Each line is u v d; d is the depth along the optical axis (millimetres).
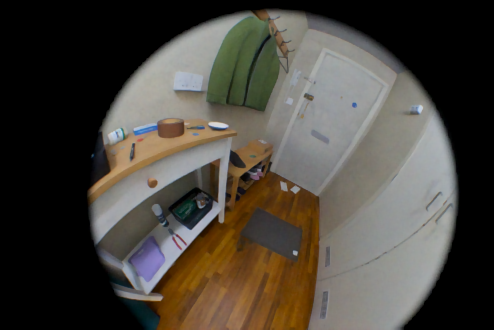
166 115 342
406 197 419
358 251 622
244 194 1342
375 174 791
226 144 505
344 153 1415
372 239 560
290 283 787
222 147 489
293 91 1188
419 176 349
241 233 965
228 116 757
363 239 635
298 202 1613
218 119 684
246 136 1198
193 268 622
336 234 973
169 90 274
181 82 280
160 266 389
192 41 162
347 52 624
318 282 810
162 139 254
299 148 1620
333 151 1470
